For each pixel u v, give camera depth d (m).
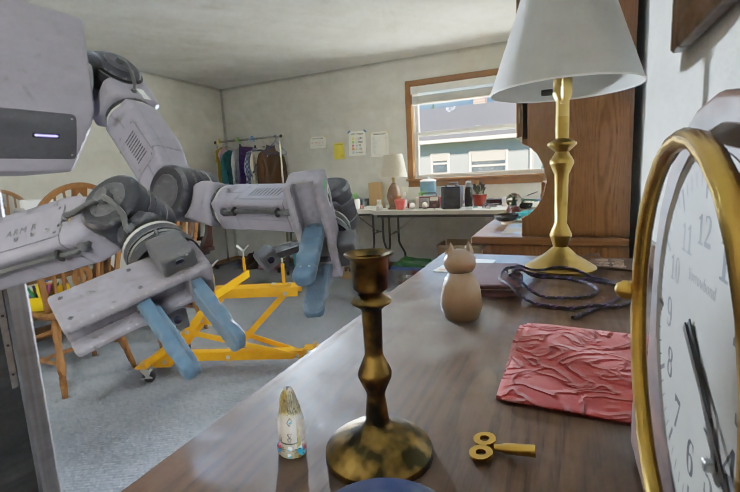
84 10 2.907
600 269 0.886
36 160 0.715
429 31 3.699
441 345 0.539
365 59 4.486
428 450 0.326
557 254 0.875
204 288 0.405
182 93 5.010
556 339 0.527
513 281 0.743
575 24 0.731
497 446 0.327
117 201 0.442
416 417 0.383
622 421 0.357
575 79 0.944
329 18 3.280
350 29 3.549
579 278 0.810
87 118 0.768
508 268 0.800
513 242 1.367
